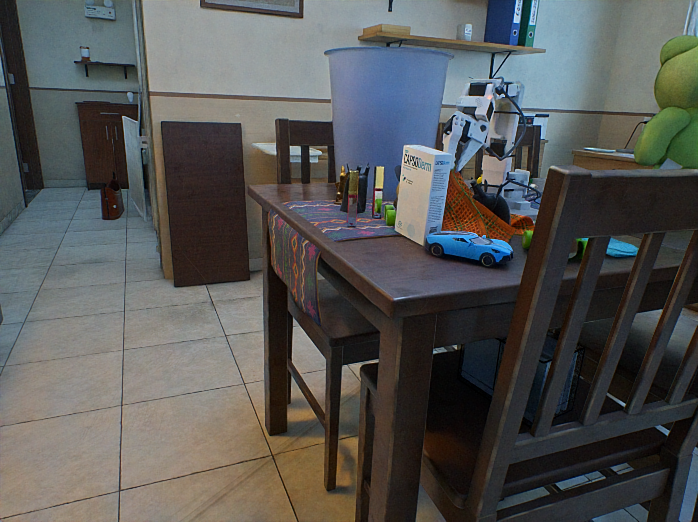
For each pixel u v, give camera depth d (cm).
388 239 85.6
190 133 253.7
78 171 520.9
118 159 508.4
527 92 329.9
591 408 67.2
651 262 58.8
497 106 101.0
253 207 281.7
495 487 65.2
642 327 128.2
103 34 493.4
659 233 57.1
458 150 169.4
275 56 261.8
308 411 163.2
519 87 97.5
